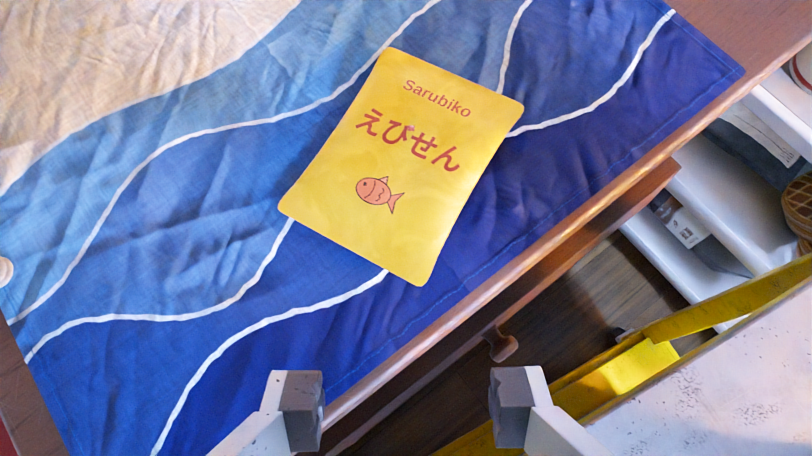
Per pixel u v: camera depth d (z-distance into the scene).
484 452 0.845
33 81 0.362
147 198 0.325
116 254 0.315
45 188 0.333
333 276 0.301
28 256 0.319
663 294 1.123
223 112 0.342
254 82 0.347
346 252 0.305
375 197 0.302
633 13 0.345
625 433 0.311
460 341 0.558
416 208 0.297
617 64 0.333
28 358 0.298
